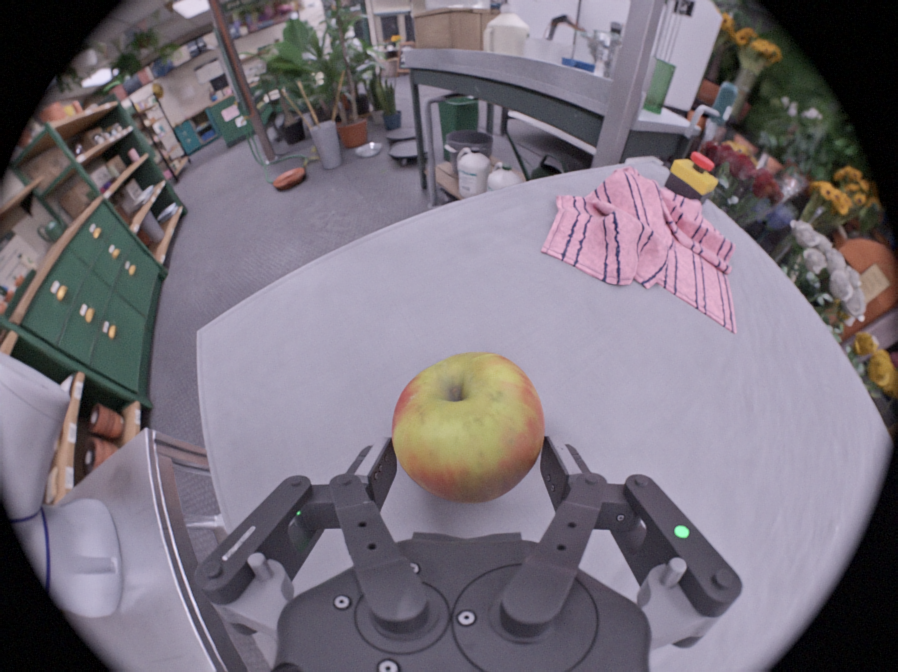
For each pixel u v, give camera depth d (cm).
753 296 21.1
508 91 67.6
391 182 177.7
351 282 23.1
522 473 10.9
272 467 15.7
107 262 86.9
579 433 16.1
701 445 14.4
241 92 158.5
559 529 5.8
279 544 6.2
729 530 10.6
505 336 19.9
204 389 18.7
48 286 44.3
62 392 14.9
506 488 10.8
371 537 5.9
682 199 25.0
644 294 21.4
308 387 18.6
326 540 13.5
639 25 21.9
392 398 18.0
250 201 191.3
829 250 19.7
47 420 11.2
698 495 12.6
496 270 23.0
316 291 22.9
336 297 22.4
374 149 214.8
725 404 15.5
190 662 10.8
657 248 20.3
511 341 19.7
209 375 19.3
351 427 17.1
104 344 76.6
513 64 56.8
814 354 16.1
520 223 26.2
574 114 54.9
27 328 32.6
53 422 12.2
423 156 148.8
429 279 22.8
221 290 137.7
